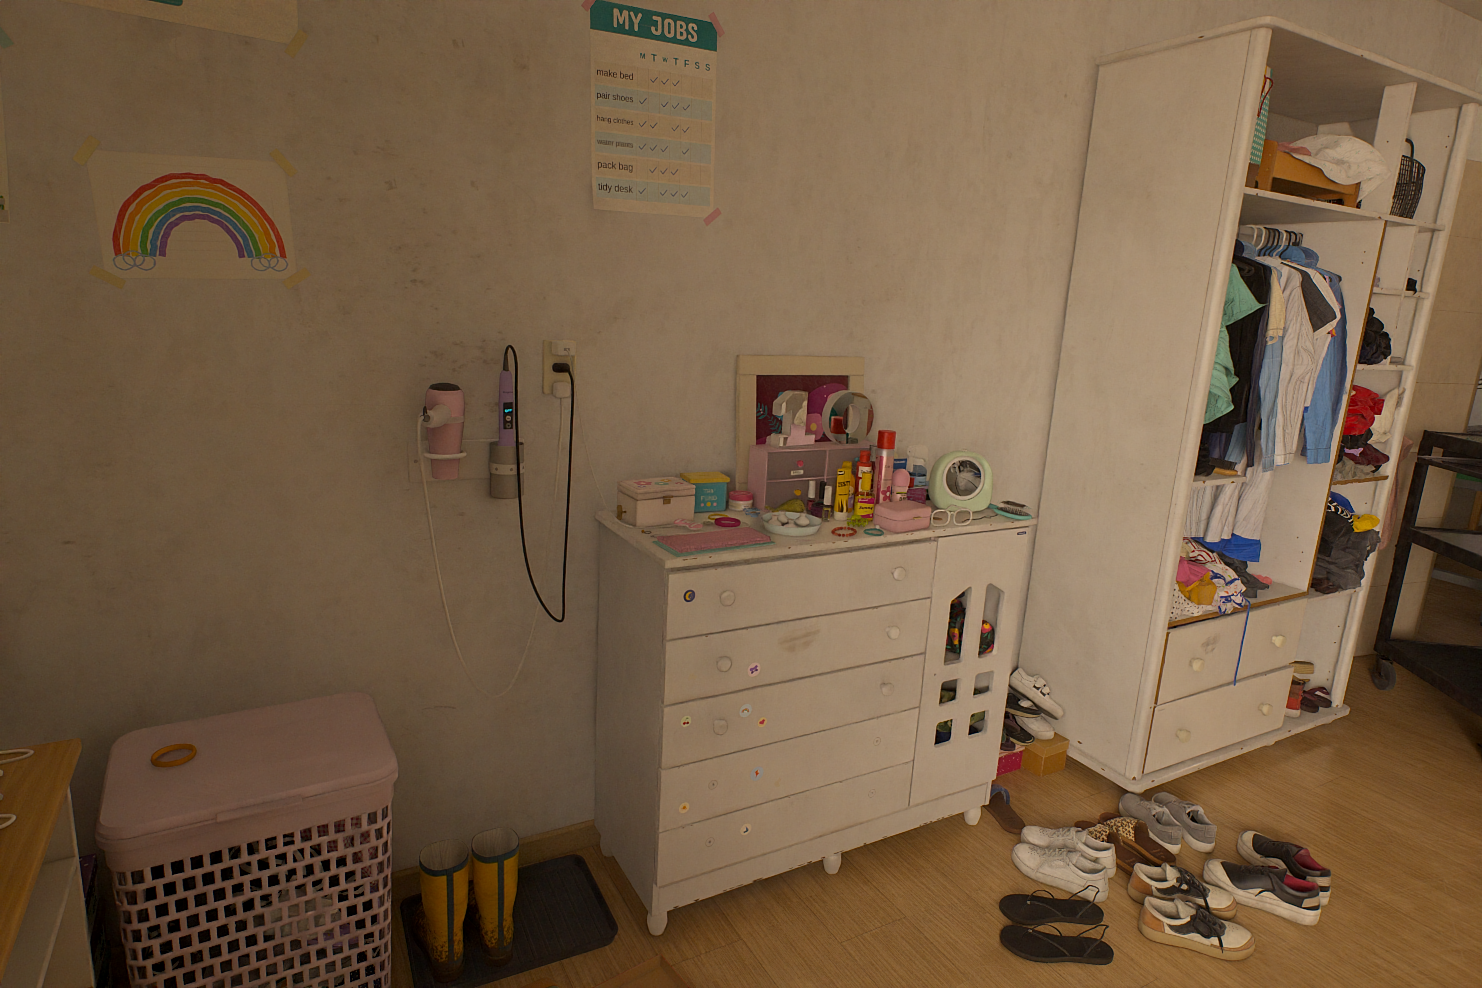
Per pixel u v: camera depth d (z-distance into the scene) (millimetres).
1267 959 1952
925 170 2284
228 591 1676
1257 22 2073
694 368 2073
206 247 1535
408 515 1815
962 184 2356
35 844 1005
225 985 1436
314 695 1800
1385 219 2549
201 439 1598
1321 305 2549
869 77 2137
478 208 1750
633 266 1941
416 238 1705
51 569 1528
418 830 1980
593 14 1778
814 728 1971
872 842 2294
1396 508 3458
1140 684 2489
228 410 1610
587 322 1916
